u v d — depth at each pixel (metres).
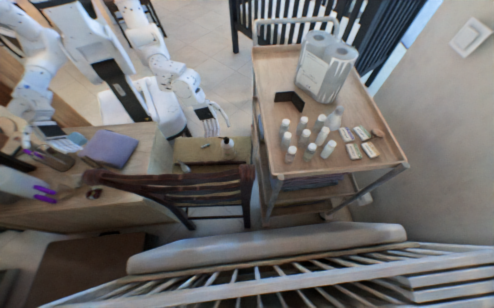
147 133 0.998
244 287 0.462
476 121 0.603
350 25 1.167
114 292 0.584
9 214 0.787
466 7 0.602
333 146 0.604
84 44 0.888
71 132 0.995
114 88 1.098
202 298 0.452
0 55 1.017
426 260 0.502
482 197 0.605
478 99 0.593
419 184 0.819
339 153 0.685
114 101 1.405
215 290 0.459
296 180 0.827
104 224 1.135
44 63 0.856
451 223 0.704
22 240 1.278
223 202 0.966
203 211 1.387
